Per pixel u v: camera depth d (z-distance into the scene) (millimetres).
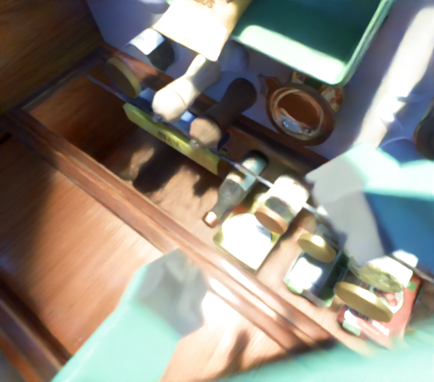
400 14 258
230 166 695
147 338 66
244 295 358
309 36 281
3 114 521
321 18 291
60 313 395
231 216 640
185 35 277
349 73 241
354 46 274
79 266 425
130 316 64
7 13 475
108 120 768
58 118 642
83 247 438
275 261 675
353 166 52
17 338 347
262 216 501
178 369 348
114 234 446
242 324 368
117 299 400
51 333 381
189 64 503
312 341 341
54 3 520
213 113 410
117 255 430
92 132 744
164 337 69
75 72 573
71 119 671
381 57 294
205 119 403
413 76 289
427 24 253
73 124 683
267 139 470
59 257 433
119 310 66
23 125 525
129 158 835
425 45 264
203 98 539
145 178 800
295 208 496
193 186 781
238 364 348
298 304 629
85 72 593
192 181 789
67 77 566
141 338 65
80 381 56
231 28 271
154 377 66
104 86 585
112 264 424
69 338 380
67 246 440
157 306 66
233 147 611
